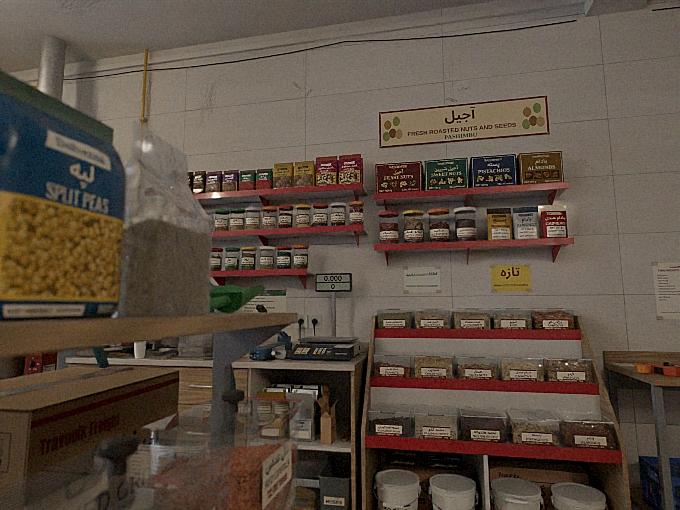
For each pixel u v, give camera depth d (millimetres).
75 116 391
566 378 1988
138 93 3186
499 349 2237
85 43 3104
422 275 2572
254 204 2870
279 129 2900
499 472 2107
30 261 315
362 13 2799
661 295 2291
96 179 375
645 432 2230
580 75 2522
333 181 2589
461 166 2435
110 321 319
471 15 2684
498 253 2497
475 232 2403
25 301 310
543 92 2555
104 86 3261
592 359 2025
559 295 2402
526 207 2370
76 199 355
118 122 3192
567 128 2502
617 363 2244
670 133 2380
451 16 2711
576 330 2167
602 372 2308
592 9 2493
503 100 2595
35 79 3383
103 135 422
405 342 2343
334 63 2872
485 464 1849
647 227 2347
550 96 2544
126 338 334
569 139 2491
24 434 528
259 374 2275
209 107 3038
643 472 2046
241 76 3014
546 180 2329
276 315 657
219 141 2987
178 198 2780
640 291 2316
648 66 2448
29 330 254
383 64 2796
